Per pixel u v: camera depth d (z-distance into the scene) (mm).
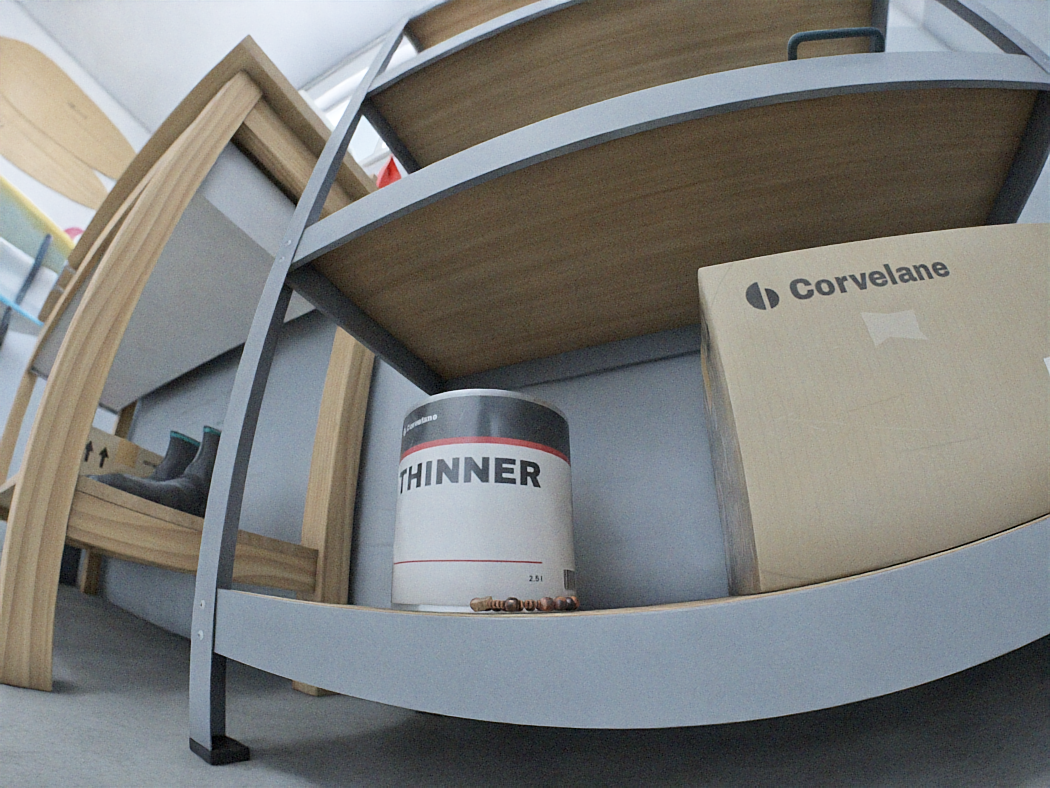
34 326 1278
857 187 364
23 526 222
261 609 249
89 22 1275
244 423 365
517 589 301
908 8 678
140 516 358
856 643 132
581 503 573
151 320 793
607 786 262
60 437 276
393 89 603
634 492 553
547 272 502
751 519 211
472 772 297
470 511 318
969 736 161
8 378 1289
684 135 339
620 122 302
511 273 502
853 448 202
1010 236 197
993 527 153
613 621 175
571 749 359
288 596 696
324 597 578
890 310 220
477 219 428
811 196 384
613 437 593
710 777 250
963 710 203
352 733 372
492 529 314
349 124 521
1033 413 160
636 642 168
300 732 342
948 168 314
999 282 193
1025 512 146
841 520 191
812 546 192
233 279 718
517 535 318
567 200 409
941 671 111
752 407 232
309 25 1851
